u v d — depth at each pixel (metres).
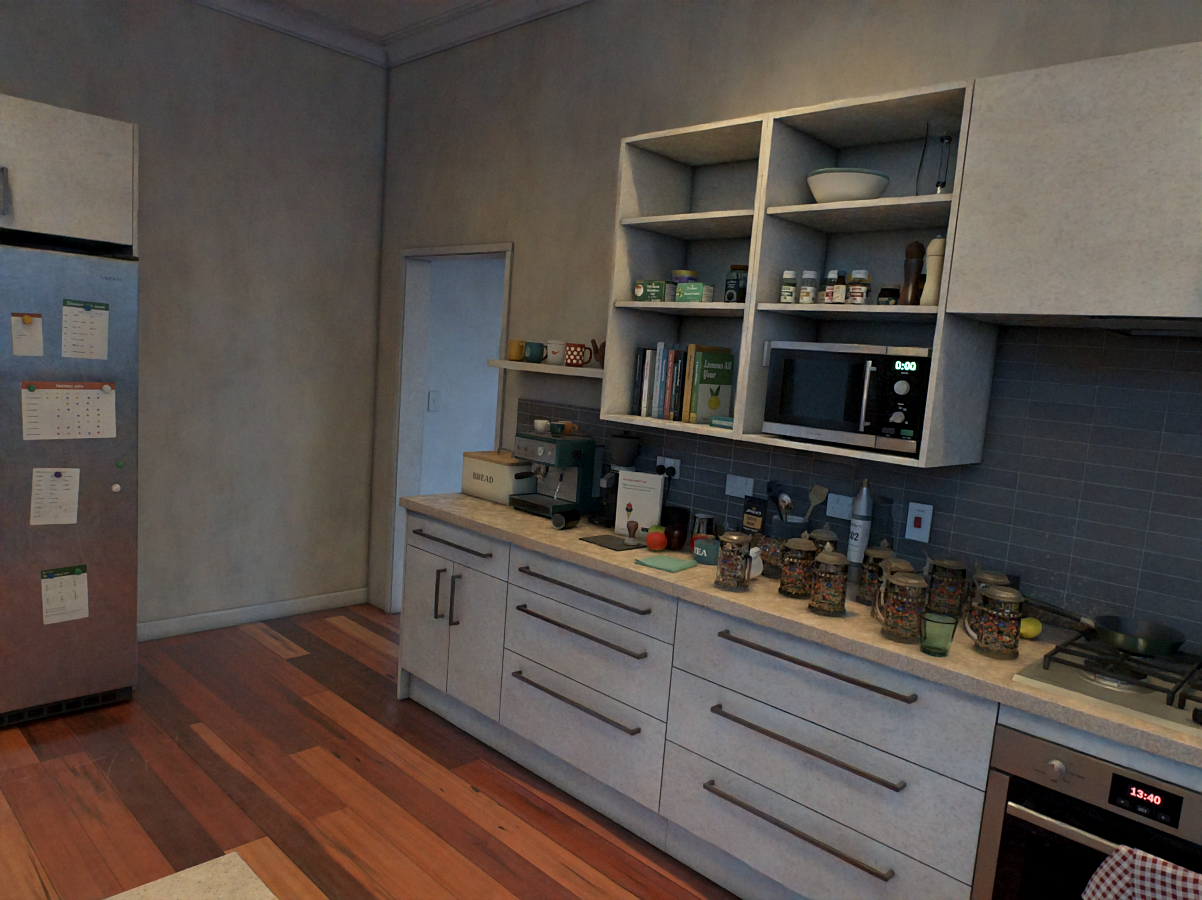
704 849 2.554
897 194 2.595
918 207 2.235
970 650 2.078
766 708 2.317
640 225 2.899
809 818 2.235
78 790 2.758
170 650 3.997
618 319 2.965
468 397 5.284
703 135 2.693
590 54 3.512
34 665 3.133
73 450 3.123
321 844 2.570
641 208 2.967
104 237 3.212
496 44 3.935
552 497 3.490
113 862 2.407
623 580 2.677
